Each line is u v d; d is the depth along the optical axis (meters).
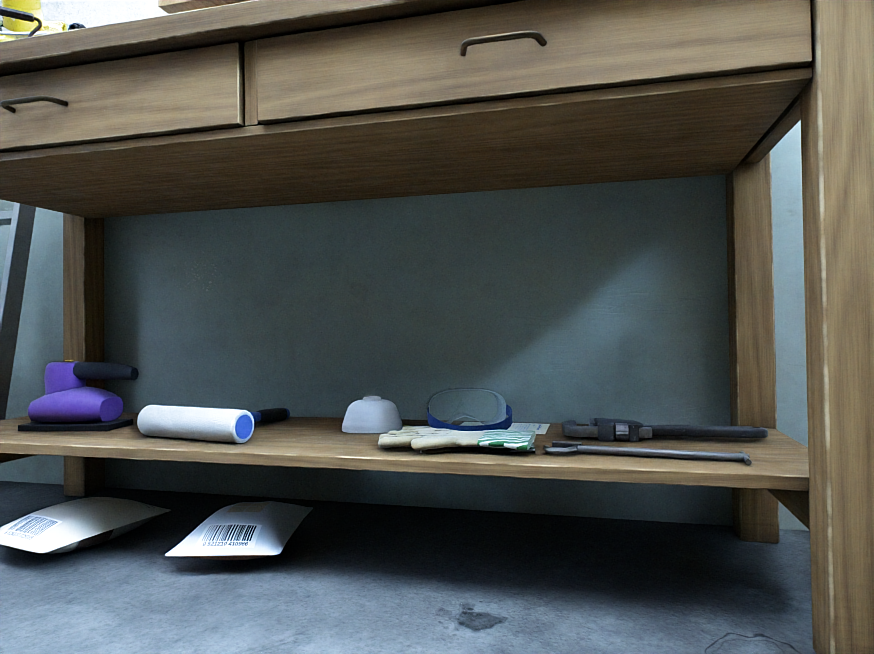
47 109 1.022
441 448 0.976
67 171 1.132
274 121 0.927
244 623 0.878
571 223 1.369
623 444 1.027
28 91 1.033
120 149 1.001
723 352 1.288
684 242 1.310
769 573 1.031
